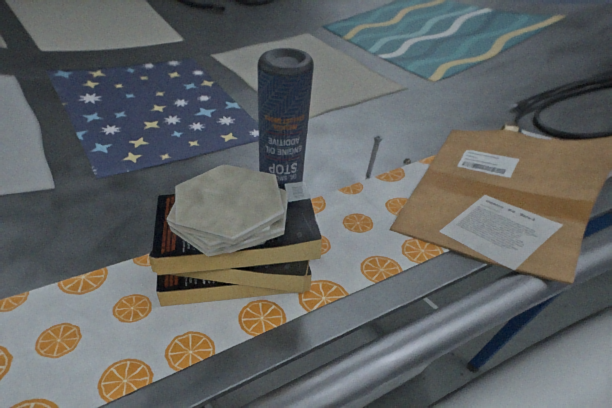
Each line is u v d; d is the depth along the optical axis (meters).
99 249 0.453
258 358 0.356
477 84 0.739
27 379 0.340
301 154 0.401
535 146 0.570
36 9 0.906
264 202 0.343
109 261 0.440
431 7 0.984
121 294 0.406
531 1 0.922
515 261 0.437
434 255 0.447
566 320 1.592
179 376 0.344
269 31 0.944
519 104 0.664
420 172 0.560
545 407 0.529
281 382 1.394
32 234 0.468
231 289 0.392
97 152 0.591
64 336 0.370
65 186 0.534
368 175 0.552
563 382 0.550
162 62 0.818
